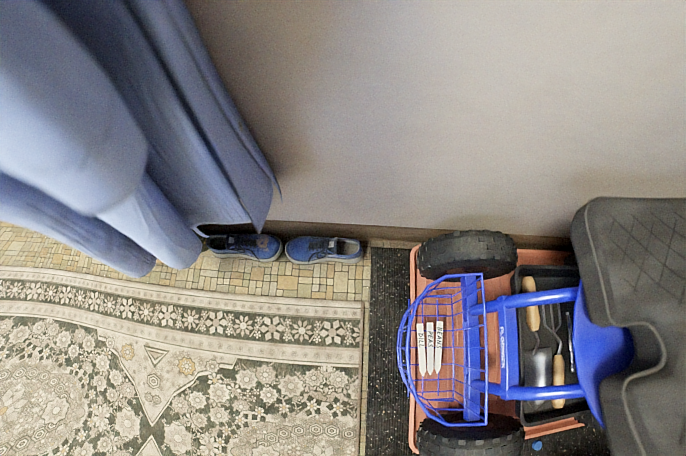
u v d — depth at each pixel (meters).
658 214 0.300
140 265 0.463
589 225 0.314
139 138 0.170
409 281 0.788
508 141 0.398
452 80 0.305
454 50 0.265
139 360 0.664
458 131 0.391
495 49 0.253
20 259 0.739
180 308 0.726
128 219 0.266
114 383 0.629
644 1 0.180
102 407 0.599
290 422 0.645
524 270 0.562
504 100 0.323
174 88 0.226
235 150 0.317
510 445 0.427
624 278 0.272
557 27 0.208
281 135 0.418
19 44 0.087
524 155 0.425
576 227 0.341
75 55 0.104
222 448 0.603
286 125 0.397
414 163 0.476
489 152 0.430
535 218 0.648
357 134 0.413
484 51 0.259
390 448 0.629
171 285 0.754
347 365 0.701
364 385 0.692
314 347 0.716
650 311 0.258
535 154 0.418
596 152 0.382
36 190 0.217
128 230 0.290
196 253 0.444
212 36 0.246
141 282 0.749
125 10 0.134
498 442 0.429
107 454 0.558
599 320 0.293
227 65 0.289
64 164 0.104
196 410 0.634
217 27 0.236
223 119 0.287
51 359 0.630
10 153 0.092
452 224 0.713
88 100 0.103
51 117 0.081
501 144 0.407
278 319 0.734
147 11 0.132
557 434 0.636
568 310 0.563
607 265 0.286
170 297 0.734
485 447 0.425
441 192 0.564
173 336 0.700
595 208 0.313
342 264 0.803
